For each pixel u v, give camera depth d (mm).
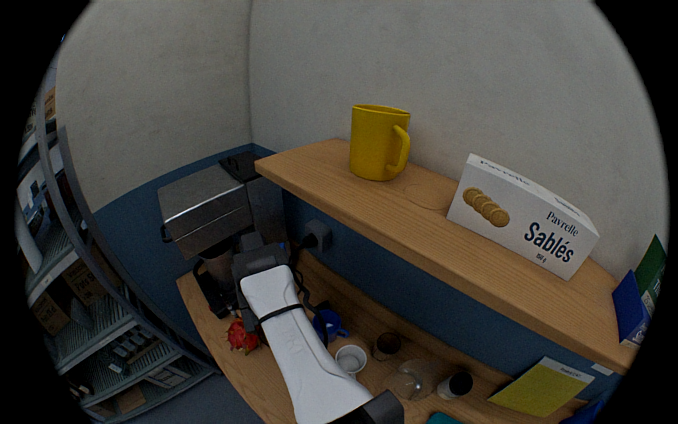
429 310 465
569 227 117
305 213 652
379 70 305
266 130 611
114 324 335
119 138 310
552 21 70
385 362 494
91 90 155
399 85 297
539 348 254
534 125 182
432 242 182
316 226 593
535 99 164
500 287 136
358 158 265
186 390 741
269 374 436
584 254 106
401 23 233
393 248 191
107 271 415
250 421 712
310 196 245
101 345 244
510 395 280
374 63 303
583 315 85
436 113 280
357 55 314
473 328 386
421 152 328
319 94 414
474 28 169
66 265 158
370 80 325
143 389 495
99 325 286
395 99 314
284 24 371
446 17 184
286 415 340
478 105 230
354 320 613
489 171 163
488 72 195
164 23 235
